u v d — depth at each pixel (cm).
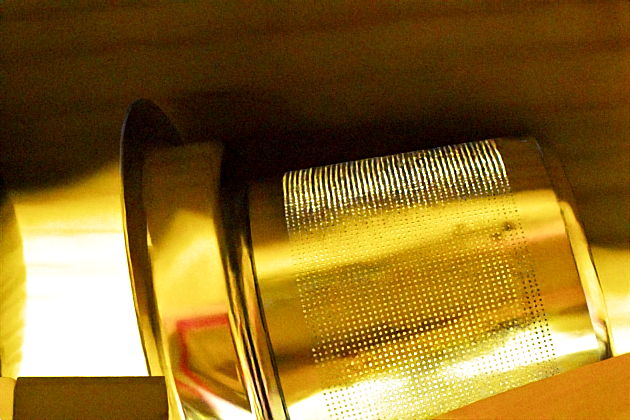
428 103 20.4
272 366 17.5
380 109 20.8
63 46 21.7
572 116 19.8
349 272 17.6
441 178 18.2
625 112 19.4
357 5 19.3
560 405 7.3
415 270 17.4
